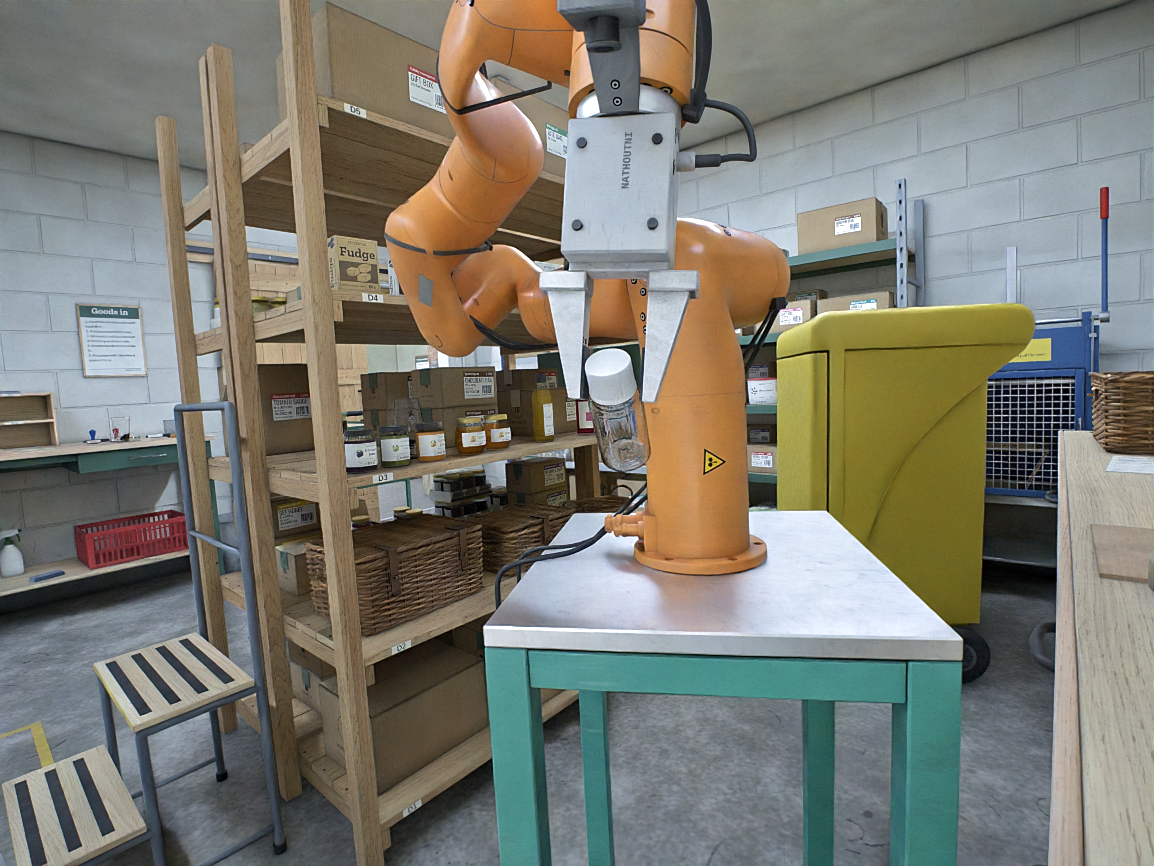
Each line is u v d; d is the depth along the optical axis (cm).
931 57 287.6
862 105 319.9
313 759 152.0
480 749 153.3
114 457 300.4
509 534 171.6
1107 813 24.8
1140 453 116.3
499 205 56.5
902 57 286.8
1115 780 26.8
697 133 369.4
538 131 167.1
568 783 156.7
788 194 352.0
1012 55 273.7
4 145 306.2
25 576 293.9
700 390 49.1
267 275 407.6
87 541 299.3
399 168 151.5
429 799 137.5
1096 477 95.6
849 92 322.3
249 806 152.7
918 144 304.4
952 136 293.6
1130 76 247.0
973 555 192.0
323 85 123.4
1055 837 23.8
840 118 328.1
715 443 49.5
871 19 254.0
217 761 163.0
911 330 186.7
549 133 170.4
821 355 193.0
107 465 298.1
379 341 217.9
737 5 240.9
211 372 387.9
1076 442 136.6
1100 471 100.4
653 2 31.2
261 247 411.2
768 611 40.7
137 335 354.7
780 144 352.1
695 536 50.2
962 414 188.9
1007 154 279.5
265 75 273.5
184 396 177.1
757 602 42.4
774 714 183.4
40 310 319.9
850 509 197.0
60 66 252.4
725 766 160.0
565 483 253.8
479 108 44.3
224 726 186.0
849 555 51.9
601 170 32.3
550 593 46.6
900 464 192.5
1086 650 39.2
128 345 351.2
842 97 326.3
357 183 160.5
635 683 39.2
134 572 355.0
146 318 359.1
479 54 38.7
